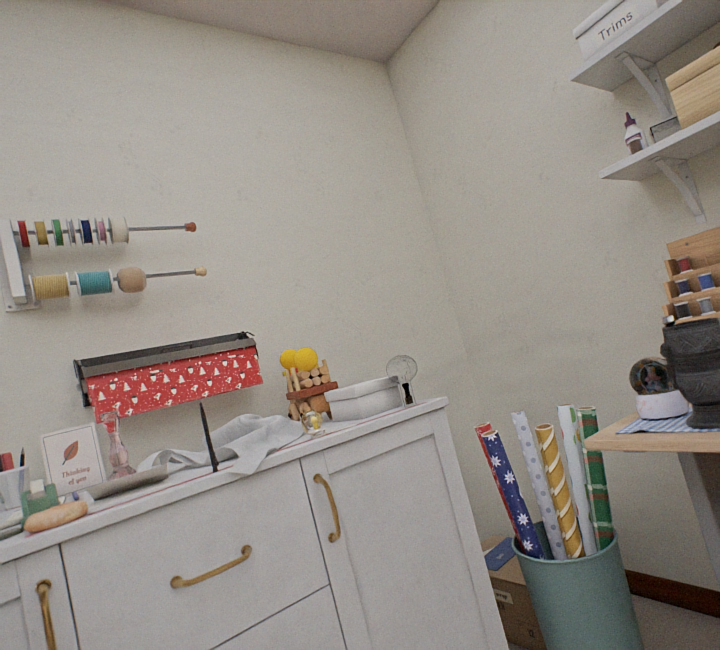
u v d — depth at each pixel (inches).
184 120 62.81
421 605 41.57
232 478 34.25
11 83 52.40
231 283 61.70
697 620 56.26
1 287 47.53
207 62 66.57
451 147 77.59
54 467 42.66
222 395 58.03
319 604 36.28
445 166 79.36
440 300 81.96
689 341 34.02
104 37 59.22
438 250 84.05
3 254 48.20
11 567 26.96
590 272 61.88
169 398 49.74
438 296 81.89
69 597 28.71
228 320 60.44
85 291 49.05
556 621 46.35
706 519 43.96
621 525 64.20
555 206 64.35
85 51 57.56
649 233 55.22
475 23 69.79
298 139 72.50
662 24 44.63
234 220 63.80
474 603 44.79
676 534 58.47
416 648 40.41
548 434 44.48
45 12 55.98
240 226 64.10
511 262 71.79
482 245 75.80
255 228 65.29
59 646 27.40
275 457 36.35
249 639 33.03
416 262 80.72
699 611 57.40
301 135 72.98
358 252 74.30
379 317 73.89
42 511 31.01
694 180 50.71
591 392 64.59
